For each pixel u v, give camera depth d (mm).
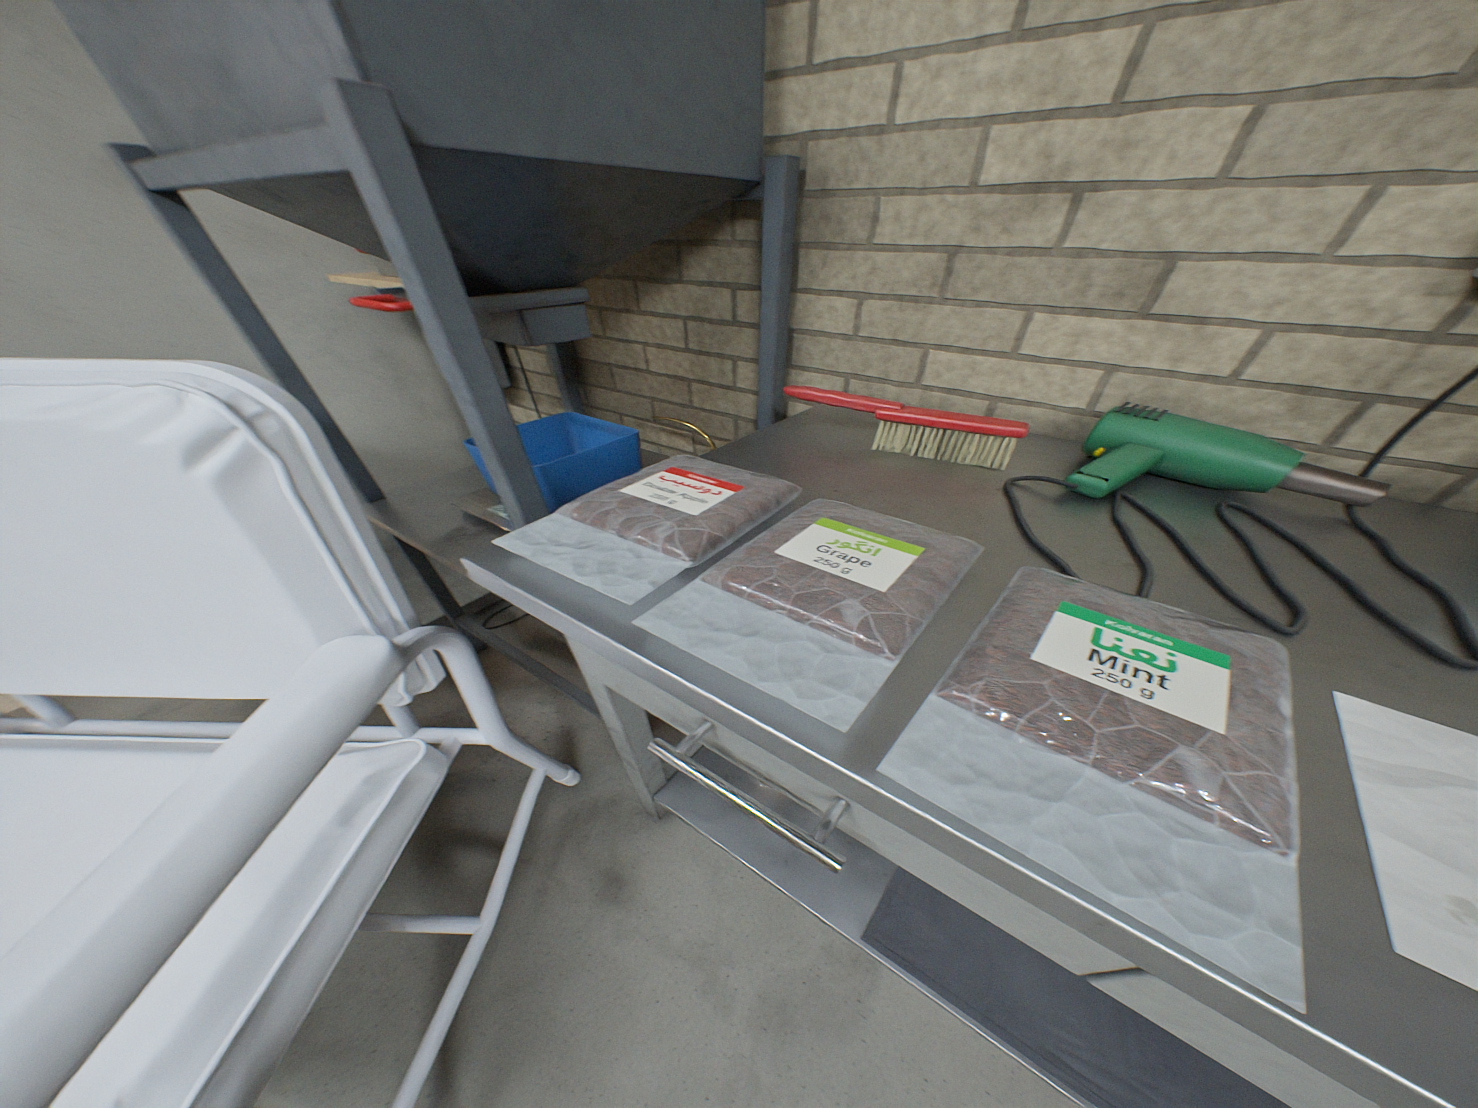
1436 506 494
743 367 867
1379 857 216
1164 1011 259
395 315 1331
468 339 411
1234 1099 543
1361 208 415
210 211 1008
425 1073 542
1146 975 247
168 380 361
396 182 330
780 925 789
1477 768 252
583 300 681
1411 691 295
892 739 265
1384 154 393
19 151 825
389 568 507
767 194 623
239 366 1147
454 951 758
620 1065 657
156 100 481
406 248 352
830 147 596
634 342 976
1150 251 500
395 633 530
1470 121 365
